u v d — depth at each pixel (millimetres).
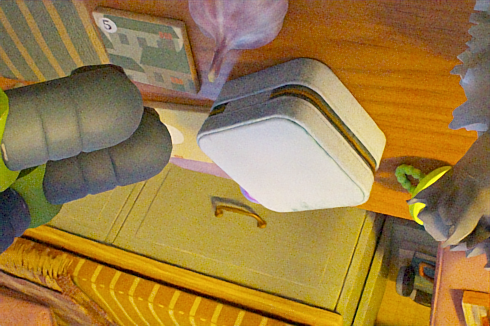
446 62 350
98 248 1290
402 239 1428
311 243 1227
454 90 366
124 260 1264
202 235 1280
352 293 1174
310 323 1155
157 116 123
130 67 462
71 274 1293
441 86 367
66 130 96
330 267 1192
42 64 1531
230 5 325
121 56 455
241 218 1289
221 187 1345
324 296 1158
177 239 1284
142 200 1363
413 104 391
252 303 1181
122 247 1299
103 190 117
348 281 1167
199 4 337
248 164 425
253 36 339
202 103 481
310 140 374
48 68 1536
